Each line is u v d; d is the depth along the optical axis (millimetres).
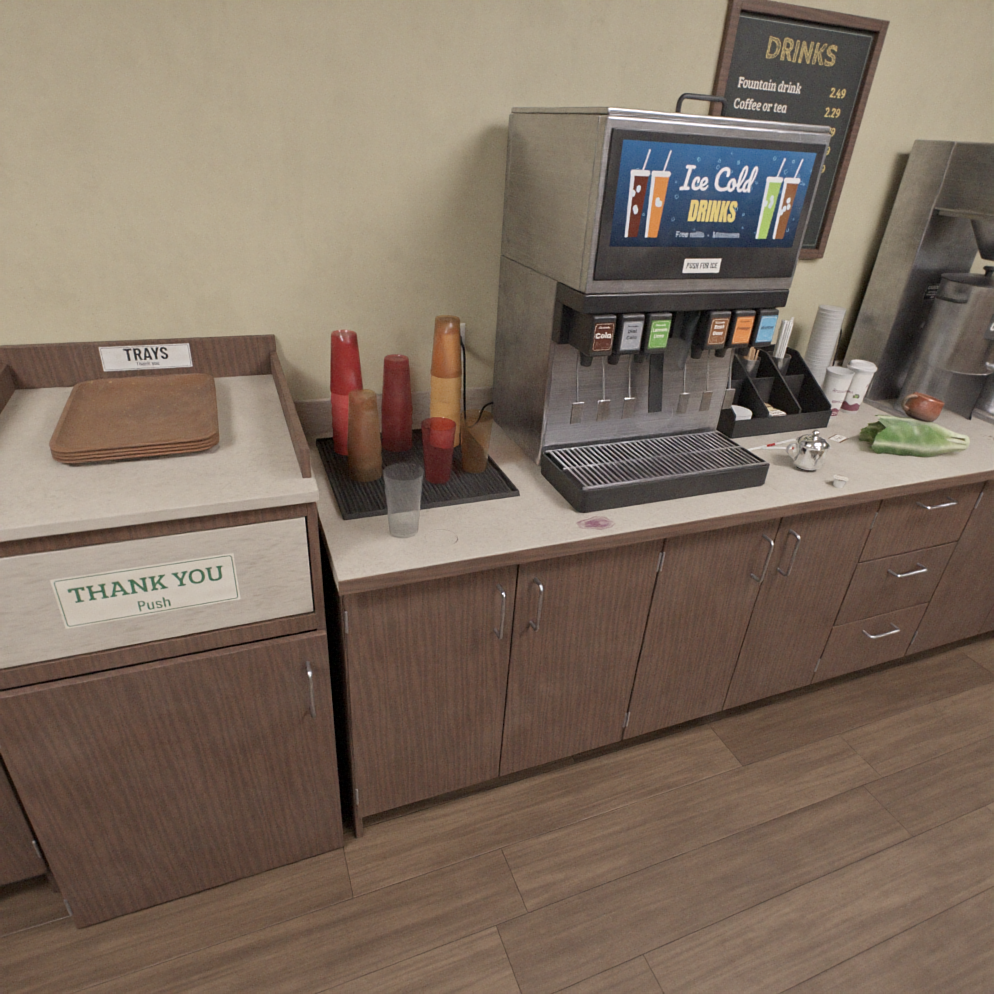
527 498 1662
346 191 1681
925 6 2033
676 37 1803
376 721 1590
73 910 1516
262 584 1323
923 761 2152
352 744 1607
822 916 1694
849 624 2185
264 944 1556
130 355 1645
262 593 1332
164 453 1312
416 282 1854
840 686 2430
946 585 2302
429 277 1861
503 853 1789
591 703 1870
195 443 1326
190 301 1668
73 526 1119
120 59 1403
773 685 2189
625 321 1504
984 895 1770
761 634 2022
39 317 1565
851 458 2008
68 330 1600
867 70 2044
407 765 1705
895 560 2105
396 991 1489
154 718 1352
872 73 2048
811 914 1697
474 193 1799
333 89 1569
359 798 1697
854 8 1952
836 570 2009
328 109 1584
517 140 1654
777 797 1997
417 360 1963
